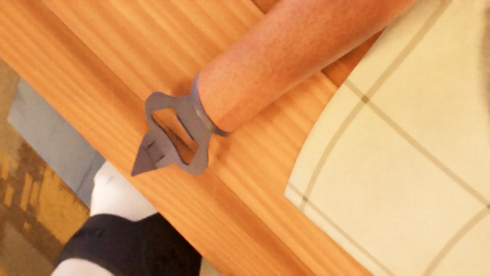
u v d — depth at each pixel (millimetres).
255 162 289
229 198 314
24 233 2276
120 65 304
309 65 215
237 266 342
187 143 308
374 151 246
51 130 602
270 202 298
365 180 257
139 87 305
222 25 255
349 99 239
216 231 335
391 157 243
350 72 233
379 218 264
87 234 400
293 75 221
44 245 2243
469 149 223
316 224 287
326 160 262
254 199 303
